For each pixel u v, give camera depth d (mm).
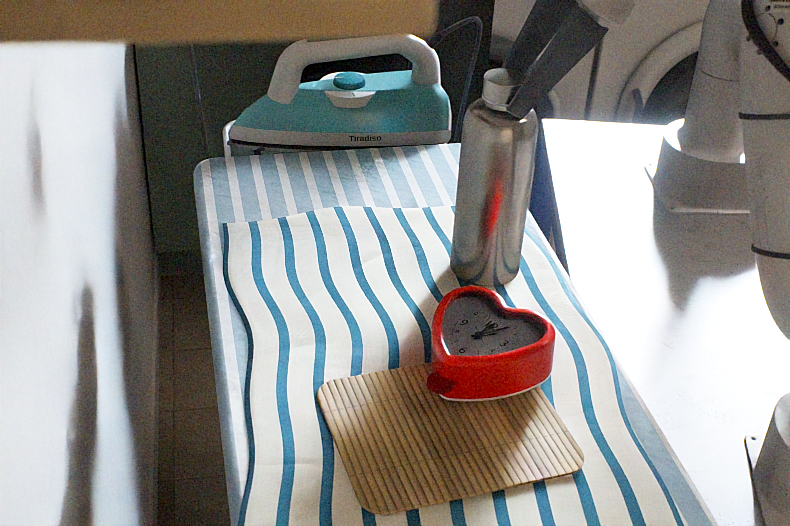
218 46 2231
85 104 1274
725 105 1279
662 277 1214
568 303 1061
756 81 716
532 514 824
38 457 808
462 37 1919
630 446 892
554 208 1357
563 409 928
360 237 1146
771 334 1133
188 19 253
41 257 880
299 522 805
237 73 2273
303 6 256
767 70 705
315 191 1225
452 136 2028
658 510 833
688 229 1305
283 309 1030
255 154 1349
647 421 922
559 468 863
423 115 1348
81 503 1027
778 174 718
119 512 1376
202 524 1937
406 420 902
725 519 908
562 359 986
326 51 1306
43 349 861
